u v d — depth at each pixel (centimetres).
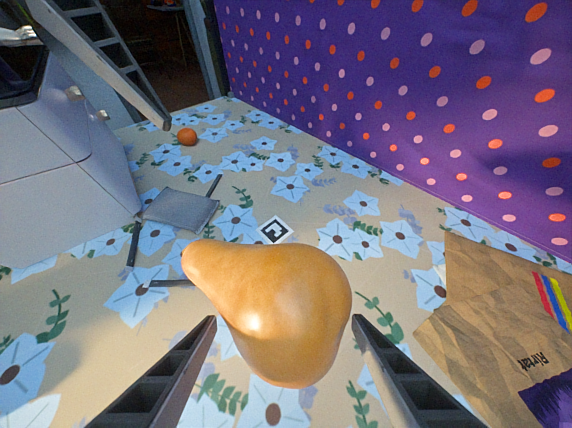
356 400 20.7
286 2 40.2
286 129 58.2
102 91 123.2
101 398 20.5
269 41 48.4
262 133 56.5
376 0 30.2
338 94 43.3
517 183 30.4
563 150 25.4
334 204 38.9
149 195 39.7
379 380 6.9
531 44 22.8
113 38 8.0
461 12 25.1
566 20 20.5
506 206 33.0
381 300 27.2
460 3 24.8
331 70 41.4
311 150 51.2
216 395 20.8
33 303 26.3
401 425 5.6
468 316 25.5
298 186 42.1
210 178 43.4
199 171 44.9
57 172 24.4
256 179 43.4
